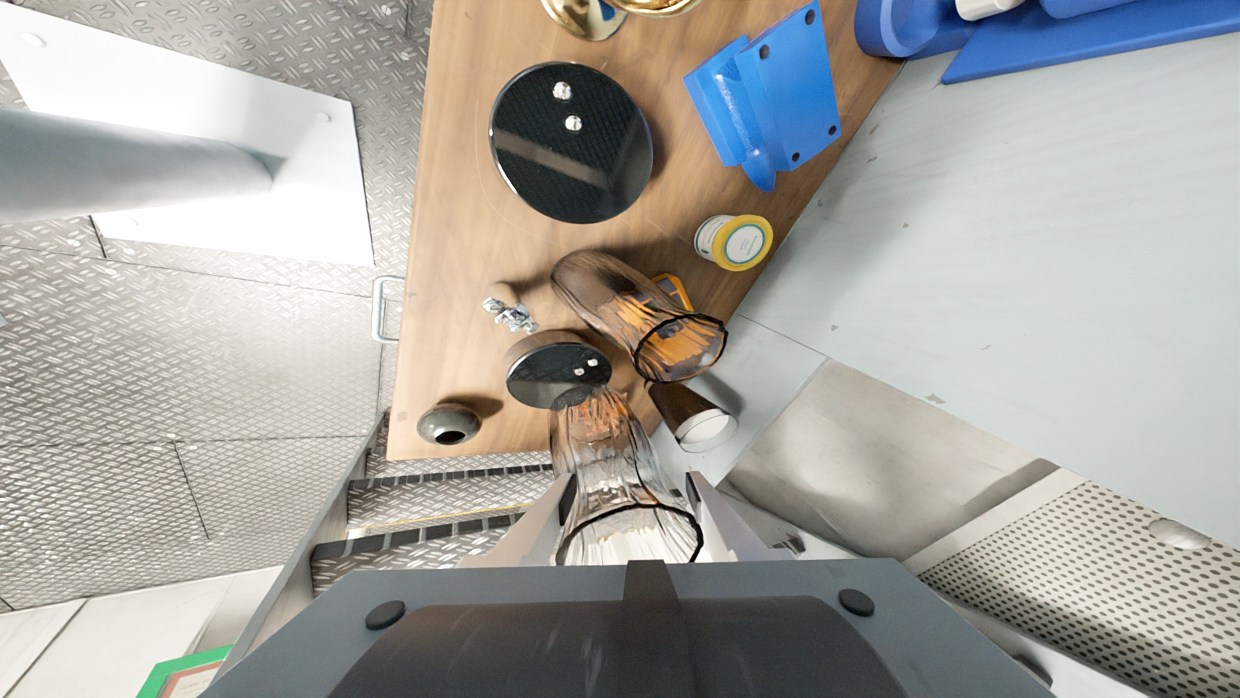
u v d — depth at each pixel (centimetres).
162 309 83.8
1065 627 36.5
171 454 107.1
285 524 143.2
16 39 54.7
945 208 30.0
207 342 91.6
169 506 118.2
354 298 98.0
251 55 64.8
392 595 7.0
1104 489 35.5
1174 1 20.8
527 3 22.0
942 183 30.4
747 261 37.2
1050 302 24.2
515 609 5.2
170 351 89.8
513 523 55.3
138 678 115.7
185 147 53.7
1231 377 18.5
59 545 112.5
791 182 38.2
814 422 64.9
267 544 146.7
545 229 31.5
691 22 25.8
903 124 33.6
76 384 86.9
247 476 122.0
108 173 39.1
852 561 8.0
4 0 53.0
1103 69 23.6
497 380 40.7
